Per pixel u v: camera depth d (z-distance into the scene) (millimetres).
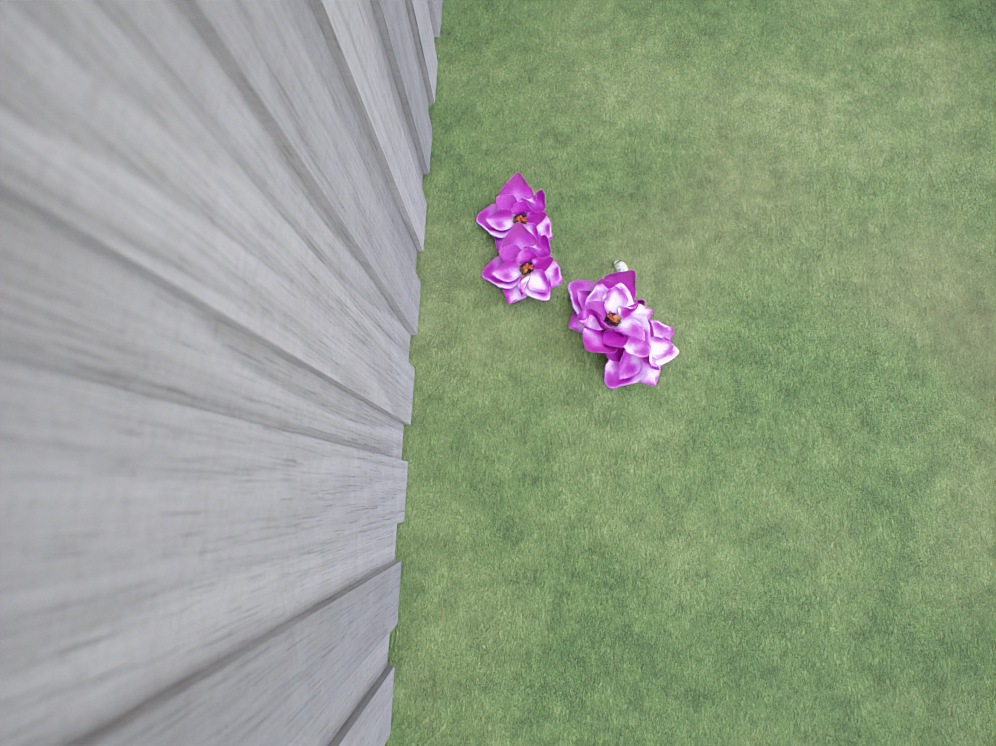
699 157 1076
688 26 1146
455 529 944
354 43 580
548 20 1167
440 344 1019
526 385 993
